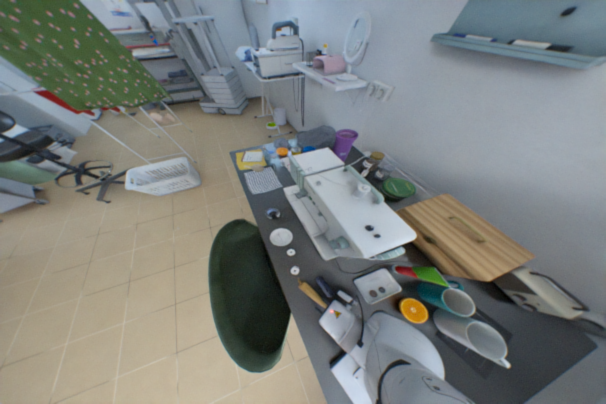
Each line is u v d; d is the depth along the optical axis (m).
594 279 0.467
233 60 2.267
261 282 0.565
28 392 0.777
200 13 1.783
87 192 1.544
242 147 1.981
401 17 0.586
